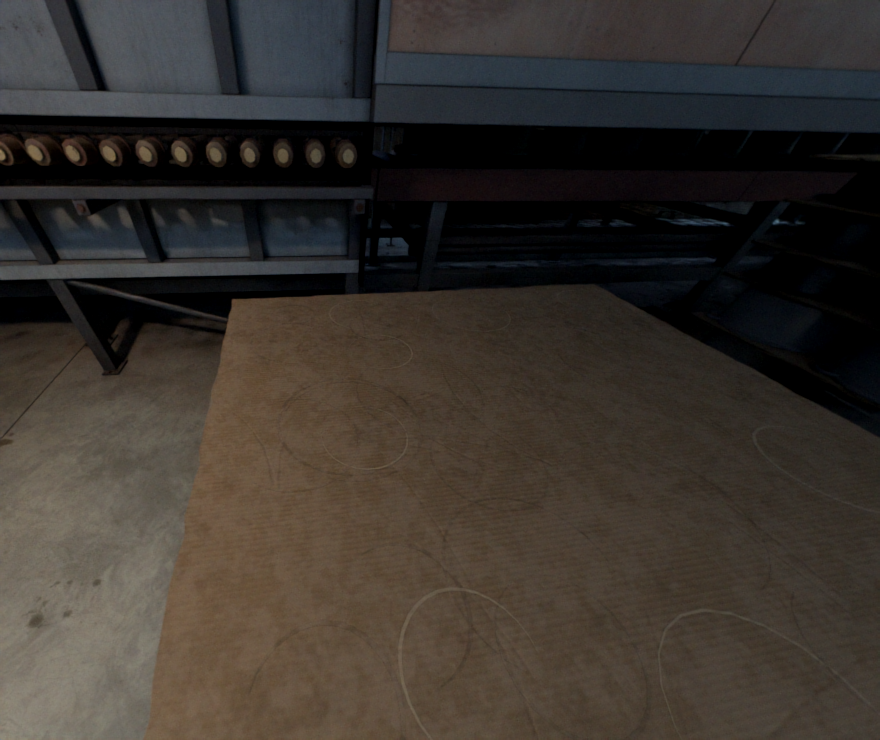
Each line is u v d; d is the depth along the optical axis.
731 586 0.348
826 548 0.380
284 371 0.618
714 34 1.028
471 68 1.023
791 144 1.996
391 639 0.307
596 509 0.410
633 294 2.816
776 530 0.394
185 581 0.339
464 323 0.773
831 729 0.273
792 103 1.164
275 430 0.503
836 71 1.118
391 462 0.460
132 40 0.992
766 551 0.375
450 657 0.299
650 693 0.285
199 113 1.078
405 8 0.927
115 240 1.371
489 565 0.357
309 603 0.327
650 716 0.275
